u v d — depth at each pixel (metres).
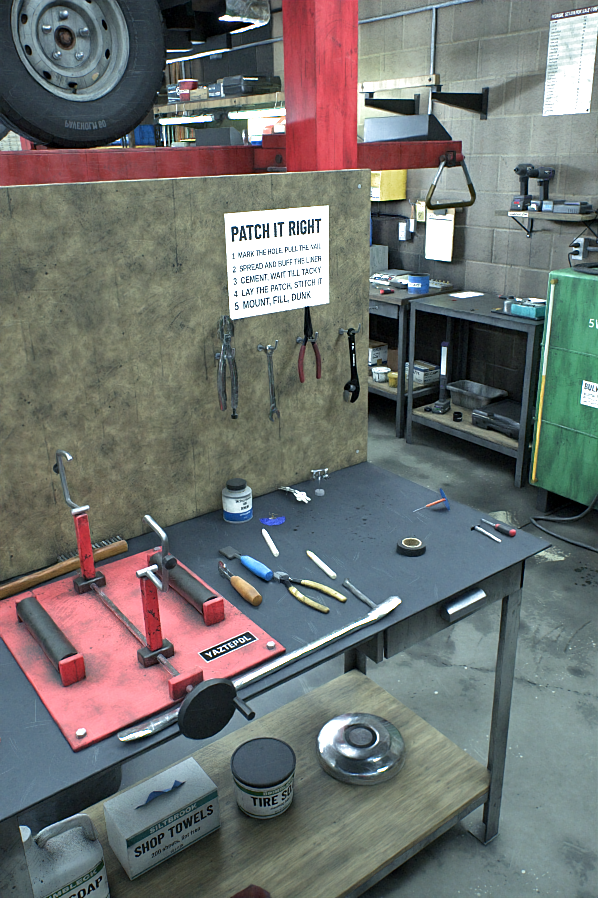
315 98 2.513
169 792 1.804
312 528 1.820
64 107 2.637
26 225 1.448
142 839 1.715
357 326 2.026
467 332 4.776
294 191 1.788
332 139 2.593
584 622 2.955
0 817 1.049
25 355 1.517
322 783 1.984
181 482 1.829
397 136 3.610
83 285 1.548
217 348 1.783
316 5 2.413
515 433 4.149
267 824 1.868
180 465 1.813
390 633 1.507
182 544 1.762
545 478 3.750
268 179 1.736
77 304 1.551
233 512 1.842
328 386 2.025
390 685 2.638
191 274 1.687
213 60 6.357
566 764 2.285
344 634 1.410
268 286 1.819
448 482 4.204
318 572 1.632
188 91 6.153
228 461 1.896
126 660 1.349
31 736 1.193
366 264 1.984
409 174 4.901
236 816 1.893
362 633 1.424
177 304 1.688
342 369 2.038
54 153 2.485
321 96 2.518
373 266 5.096
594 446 3.481
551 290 3.436
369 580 1.597
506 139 4.257
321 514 1.888
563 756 2.315
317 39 2.449
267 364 1.883
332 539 1.767
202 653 1.362
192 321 1.722
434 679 2.662
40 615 1.397
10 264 1.451
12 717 1.234
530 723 2.450
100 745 1.171
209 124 6.632
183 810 1.767
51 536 1.664
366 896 1.899
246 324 1.812
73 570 1.660
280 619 1.473
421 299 4.464
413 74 4.682
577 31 3.780
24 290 1.480
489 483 4.179
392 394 4.802
